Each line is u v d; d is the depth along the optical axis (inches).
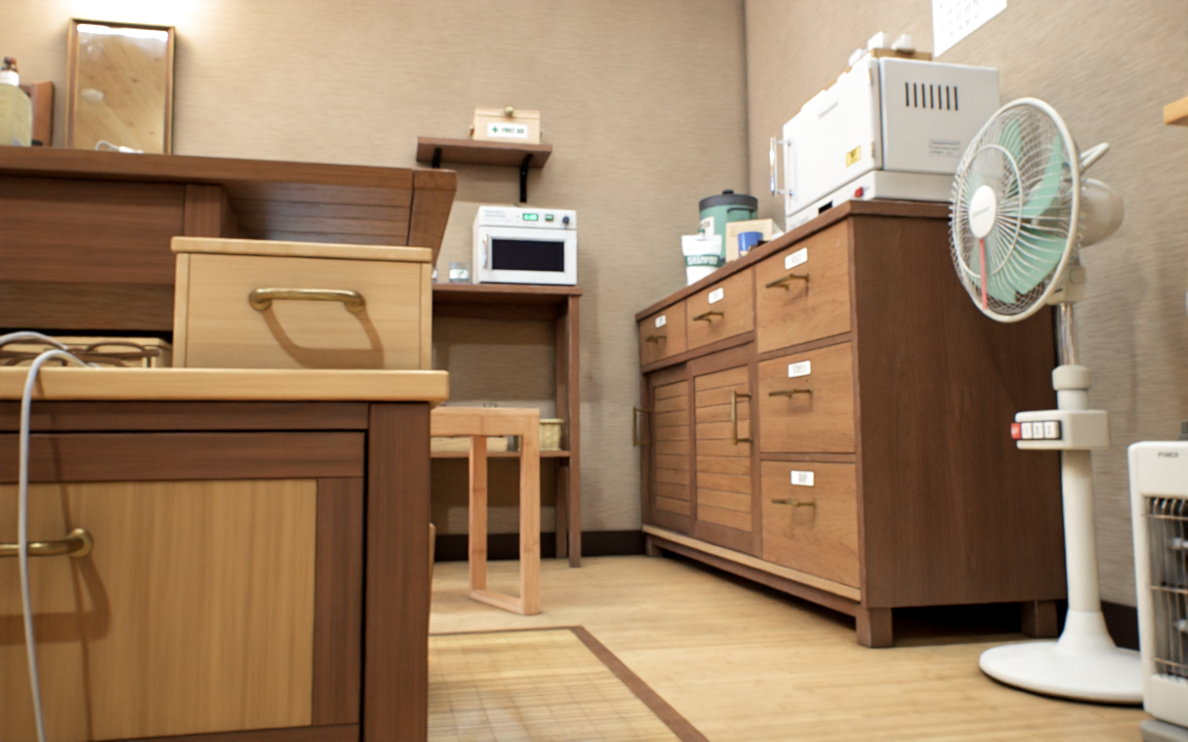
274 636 25.20
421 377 26.40
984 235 58.23
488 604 85.04
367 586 25.83
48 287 43.78
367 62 121.46
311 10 120.48
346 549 25.72
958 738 45.41
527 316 121.46
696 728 47.28
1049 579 68.62
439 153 118.06
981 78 71.90
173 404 25.19
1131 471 45.92
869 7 99.19
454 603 85.74
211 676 24.77
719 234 118.82
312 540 25.63
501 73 125.31
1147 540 44.67
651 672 59.04
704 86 131.70
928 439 67.48
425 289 28.74
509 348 122.15
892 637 69.28
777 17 122.86
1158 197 61.60
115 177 42.95
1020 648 58.67
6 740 23.59
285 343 27.54
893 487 66.52
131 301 48.12
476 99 124.23
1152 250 62.05
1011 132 58.59
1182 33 59.84
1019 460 68.98
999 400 69.07
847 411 68.15
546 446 112.04
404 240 56.49
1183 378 59.53
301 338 27.67
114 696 24.22
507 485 120.47
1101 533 66.24
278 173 43.90
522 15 126.72
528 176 124.83
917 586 66.23
